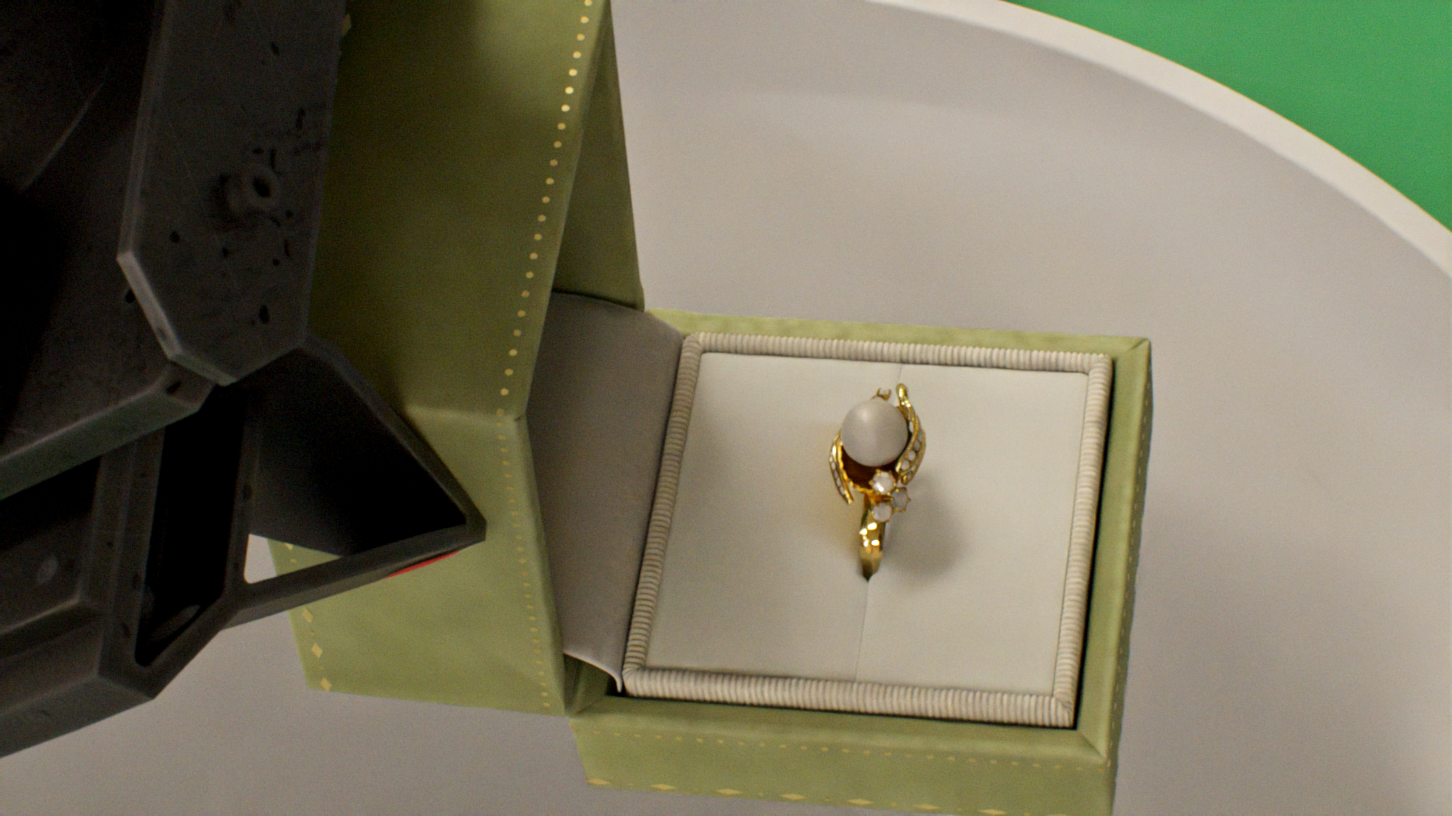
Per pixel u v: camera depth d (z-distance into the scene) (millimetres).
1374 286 555
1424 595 592
